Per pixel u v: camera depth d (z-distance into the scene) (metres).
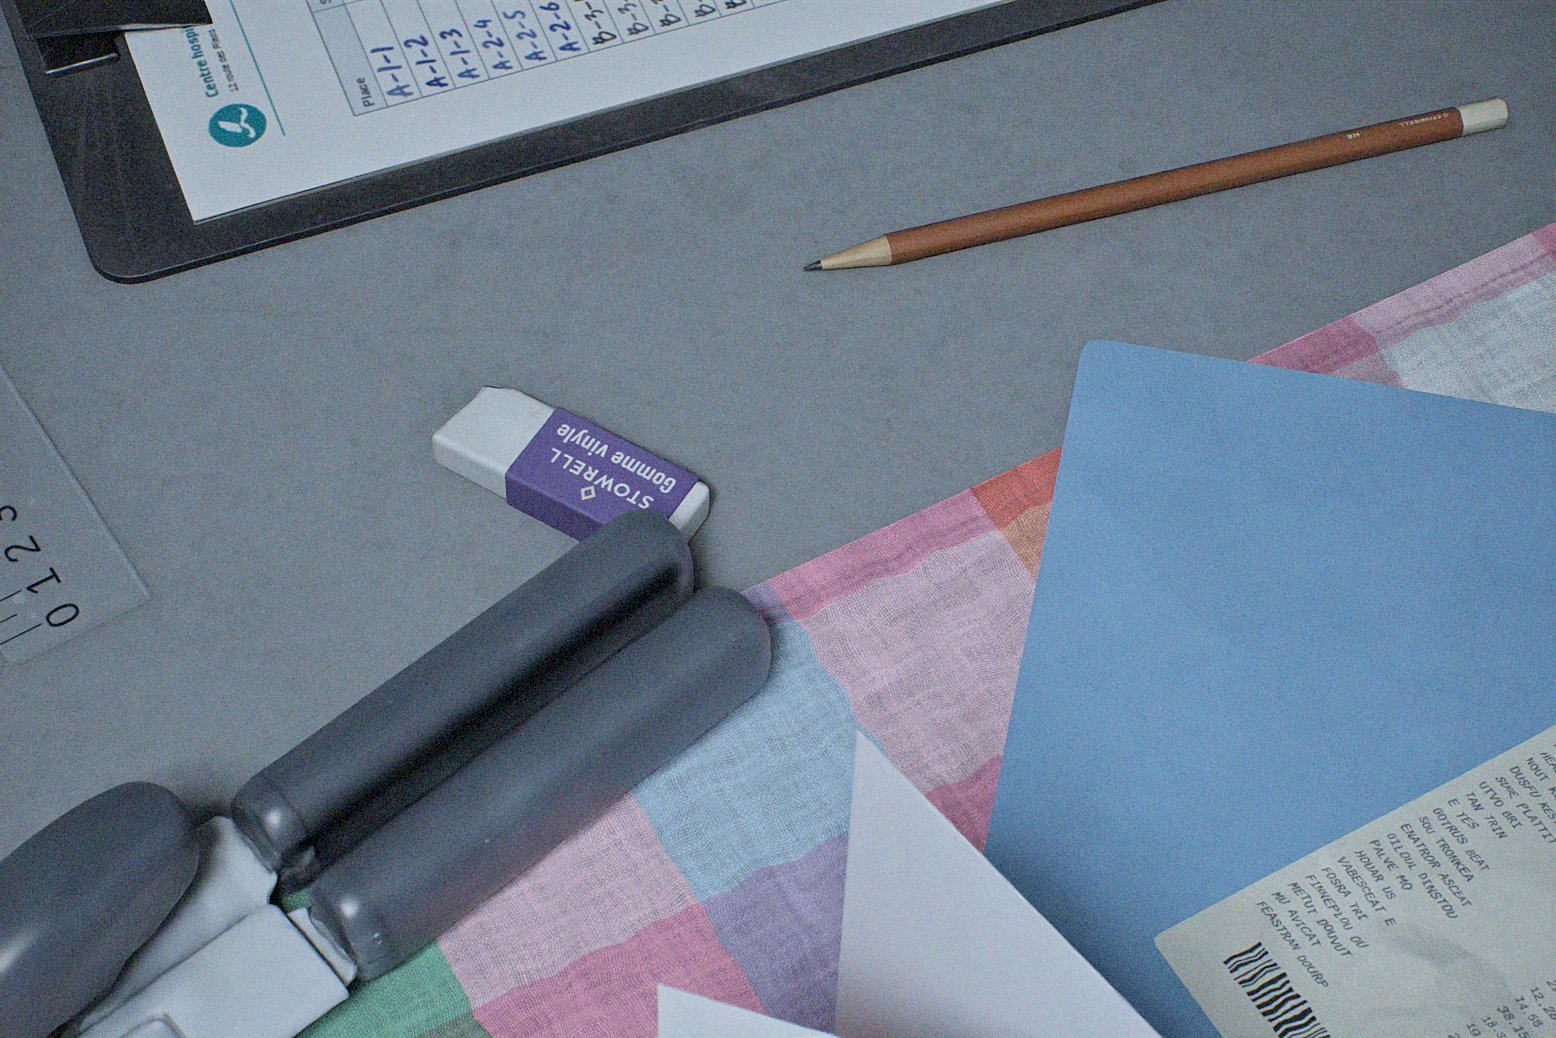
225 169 0.832
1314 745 0.752
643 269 0.824
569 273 0.823
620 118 0.847
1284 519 0.786
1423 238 0.835
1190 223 0.836
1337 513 0.787
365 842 0.701
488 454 0.779
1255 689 0.760
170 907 0.686
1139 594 0.773
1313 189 0.843
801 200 0.837
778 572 0.777
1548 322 0.820
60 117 0.843
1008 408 0.804
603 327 0.814
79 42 0.853
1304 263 0.830
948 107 0.855
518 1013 0.713
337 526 0.781
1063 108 0.855
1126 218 0.836
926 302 0.821
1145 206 0.836
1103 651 0.765
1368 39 0.870
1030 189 0.841
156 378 0.803
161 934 0.702
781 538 0.782
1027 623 0.769
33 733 0.749
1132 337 0.816
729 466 0.793
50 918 0.657
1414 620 0.771
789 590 0.773
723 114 0.848
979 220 0.826
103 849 0.666
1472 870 0.735
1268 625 0.769
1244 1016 0.715
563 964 0.720
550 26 0.860
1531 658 0.766
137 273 0.817
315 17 0.860
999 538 0.782
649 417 0.800
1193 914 0.729
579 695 0.716
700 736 0.751
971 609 0.771
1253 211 0.838
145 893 0.672
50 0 0.847
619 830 0.738
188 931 0.702
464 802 0.703
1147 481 0.791
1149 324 0.818
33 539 0.774
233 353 0.808
